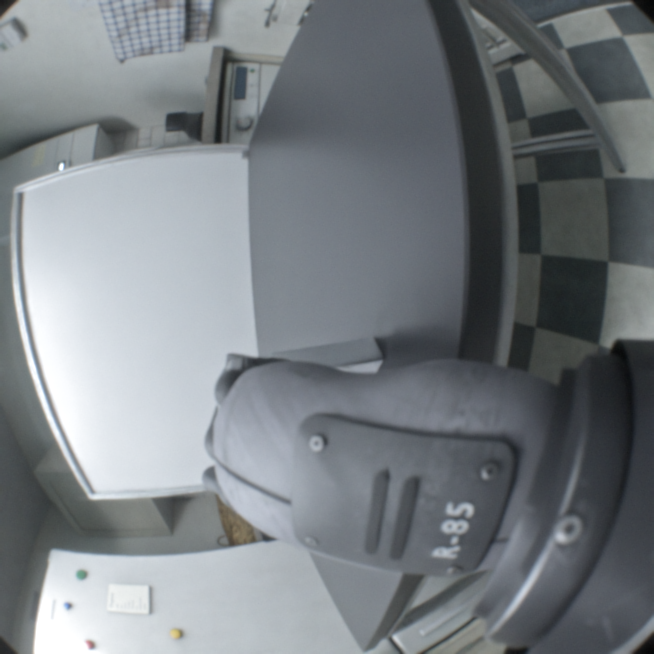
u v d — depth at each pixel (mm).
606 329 476
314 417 51
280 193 346
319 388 56
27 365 947
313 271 262
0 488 602
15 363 903
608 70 202
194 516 1362
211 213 627
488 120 89
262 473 54
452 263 105
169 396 684
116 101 668
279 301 417
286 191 318
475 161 90
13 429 914
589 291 517
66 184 440
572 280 564
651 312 338
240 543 777
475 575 400
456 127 85
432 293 120
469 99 83
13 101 275
